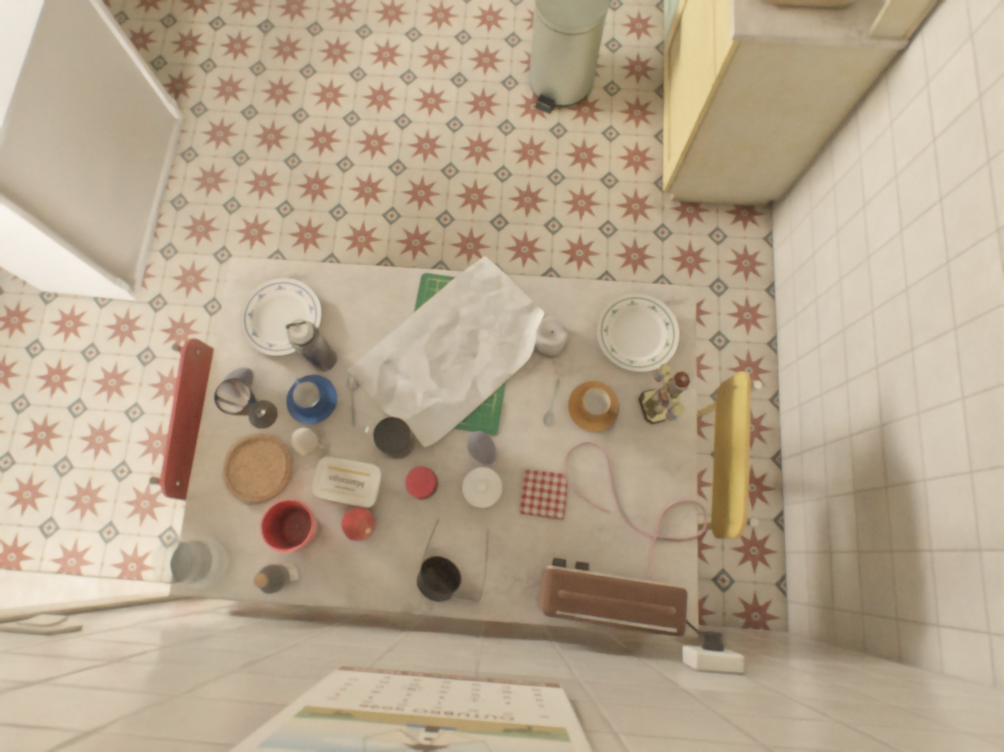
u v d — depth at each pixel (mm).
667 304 1584
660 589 1265
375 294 1601
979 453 1314
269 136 2593
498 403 1525
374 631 1337
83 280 2274
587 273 2426
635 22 2708
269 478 1479
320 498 1427
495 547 1444
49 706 613
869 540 1679
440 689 757
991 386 1294
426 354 1556
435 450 1501
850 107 1905
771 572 2146
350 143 2580
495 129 2588
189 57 2693
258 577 1260
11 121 1766
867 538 1689
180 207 2518
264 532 1372
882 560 1617
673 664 1196
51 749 498
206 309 2410
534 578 1426
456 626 1543
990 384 1297
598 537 1446
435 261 2447
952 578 1365
